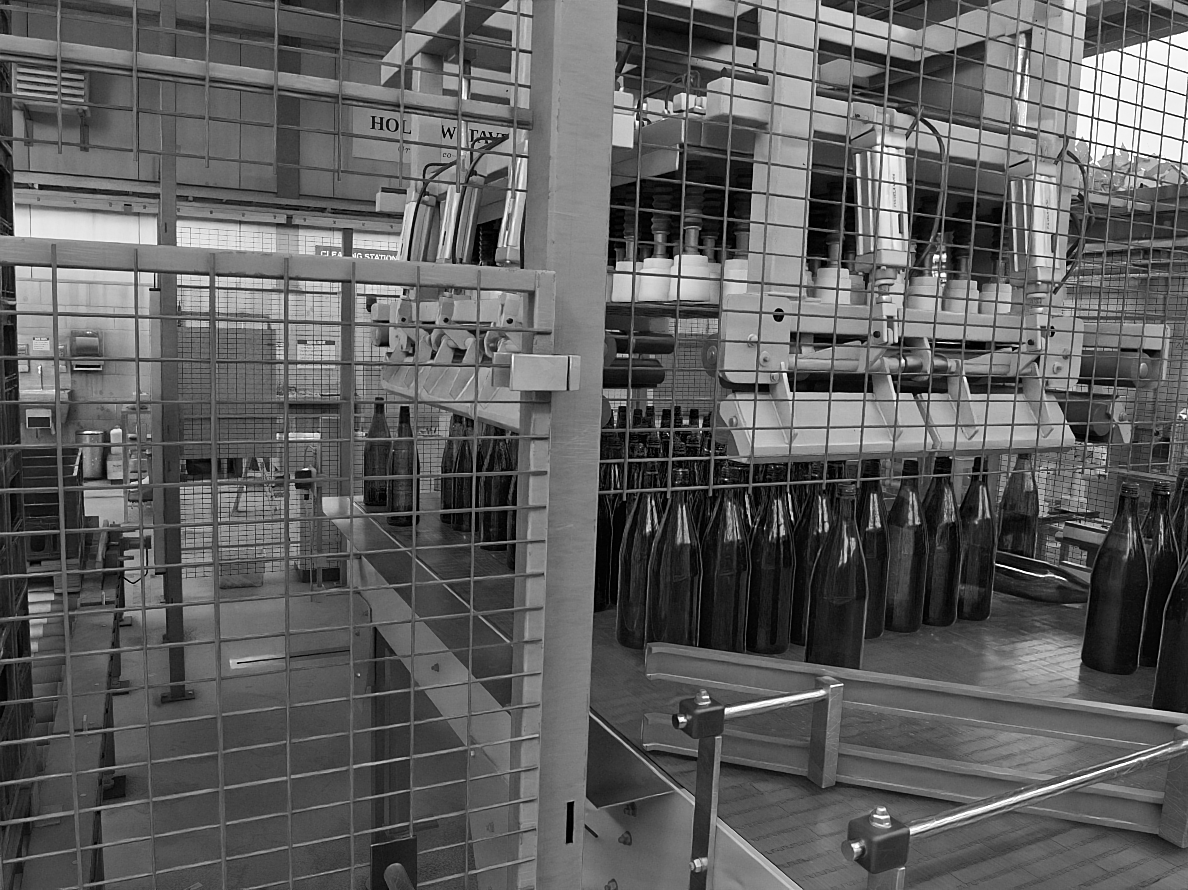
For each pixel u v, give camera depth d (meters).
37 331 8.909
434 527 2.344
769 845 0.921
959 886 0.857
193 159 9.340
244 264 0.645
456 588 1.802
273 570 6.031
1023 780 0.979
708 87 1.215
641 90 0.825
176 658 3.889
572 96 0.770
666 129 1.307
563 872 0.868
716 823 0.957
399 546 2.126
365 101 0.724
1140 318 4.289
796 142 1.219
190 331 5.219
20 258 0.583
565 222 0.782
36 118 8.664
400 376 2.147
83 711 2.576
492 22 1.868
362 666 2.510
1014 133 1.446
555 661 0.834
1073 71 1.446
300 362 0.669
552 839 0.858
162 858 2.739
